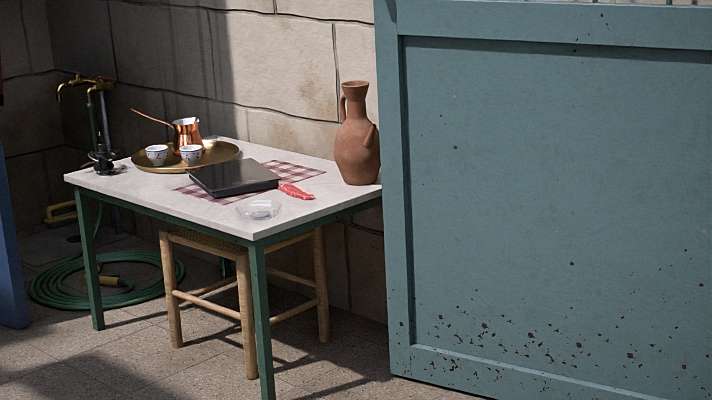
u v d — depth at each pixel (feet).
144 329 10.144
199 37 10.879
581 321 7.911
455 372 8.581
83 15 12.305
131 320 10.359
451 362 8.575
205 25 10.761
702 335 7.432
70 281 11.417
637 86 7.185
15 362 9.606
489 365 8.385
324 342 9.639
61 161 13.364
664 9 6.882
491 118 7.842
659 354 7.647
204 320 10.270
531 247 7.963
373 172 8.921
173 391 8.926
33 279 11.382
